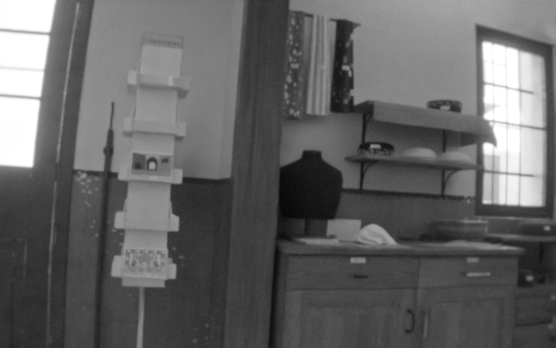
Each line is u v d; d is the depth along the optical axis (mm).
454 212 2508
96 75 2028
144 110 1676
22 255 1910
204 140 2149
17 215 1905
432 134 2493
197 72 2156
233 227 1747
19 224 1905
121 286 2011
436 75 2524
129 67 2070
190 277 2097
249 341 1740
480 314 1976
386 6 2460
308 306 1756
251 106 1791
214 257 2098
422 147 2471
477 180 2601
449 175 2441
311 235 2077
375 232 1957
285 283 1752
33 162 1934
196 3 2171
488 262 1998
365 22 2417
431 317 1907
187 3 2159
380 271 1843
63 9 1997
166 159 1681
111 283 1999
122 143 2046
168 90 1704
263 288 1766
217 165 2160
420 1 2527
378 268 1841
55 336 1906
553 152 2792
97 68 2030
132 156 1648
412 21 2502
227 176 1954
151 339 2032
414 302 1880
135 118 1666
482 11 2653
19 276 1901
